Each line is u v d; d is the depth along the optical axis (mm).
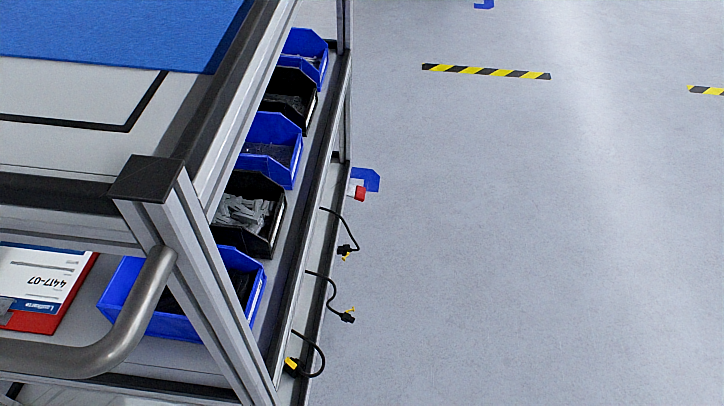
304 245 663
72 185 241
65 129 295
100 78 329
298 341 929
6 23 369
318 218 1129
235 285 582
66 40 355
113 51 347
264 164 696
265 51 379
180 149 260
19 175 245
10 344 227
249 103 351
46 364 223
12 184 241
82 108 308
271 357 547
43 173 270
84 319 592
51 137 290
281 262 652
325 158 778
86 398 852
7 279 621
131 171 244
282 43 427
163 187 237
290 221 699
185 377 548
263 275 617
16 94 316
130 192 235
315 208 728
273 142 794
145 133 294
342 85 900
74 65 339
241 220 666
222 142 304
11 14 378
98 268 640
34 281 620
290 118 789
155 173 243
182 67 336
